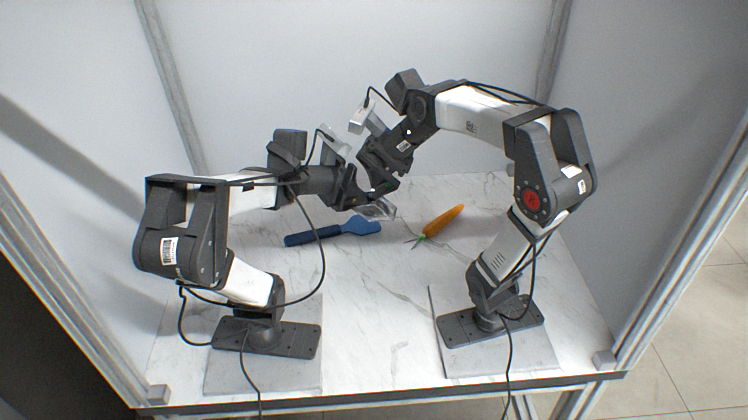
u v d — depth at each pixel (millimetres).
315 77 1047
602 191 875
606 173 856
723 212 565
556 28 978
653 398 1517
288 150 808
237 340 858
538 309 891
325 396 800
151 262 542
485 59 1046
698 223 585
